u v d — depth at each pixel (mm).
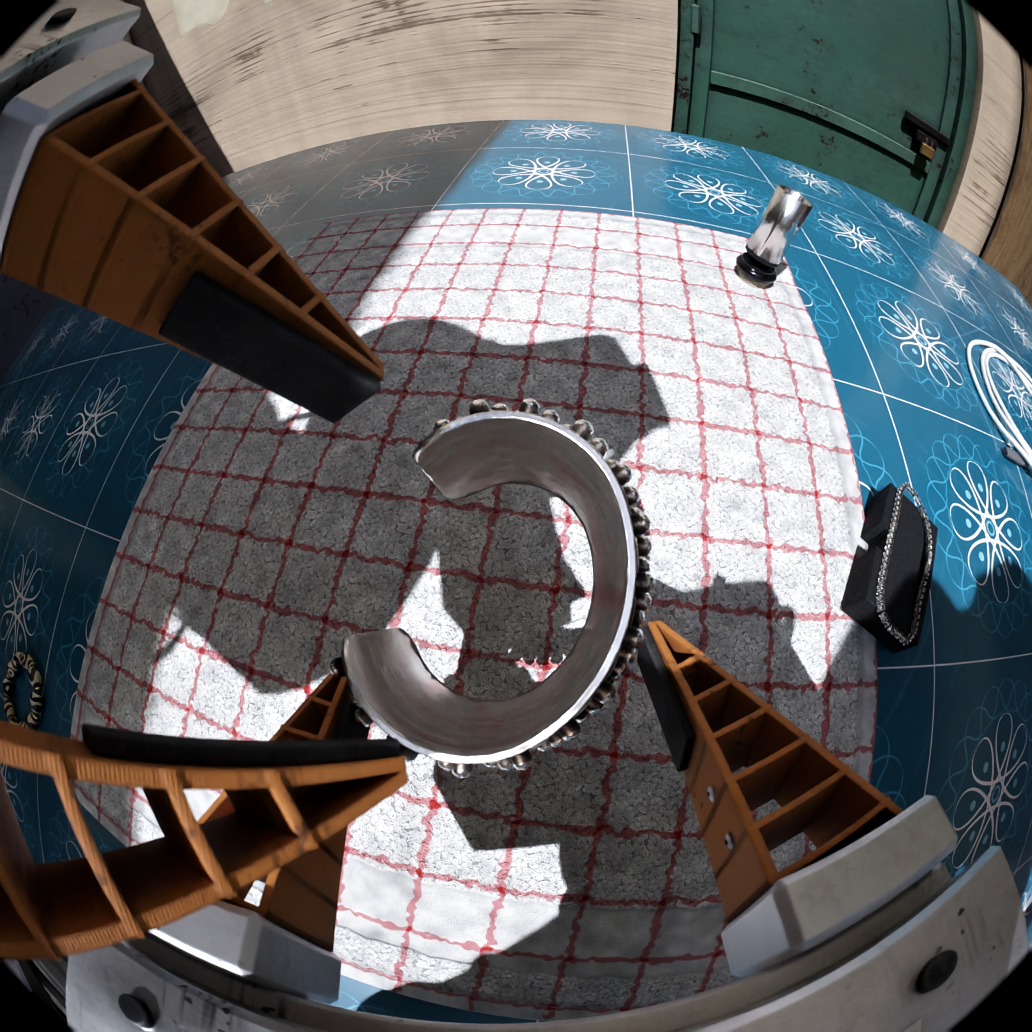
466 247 277
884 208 358
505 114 763
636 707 146
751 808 60
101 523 204
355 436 207
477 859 124
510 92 706
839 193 359
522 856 124
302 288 53
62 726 143
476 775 139
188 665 160
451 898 116
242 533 188
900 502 151
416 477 194
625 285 246
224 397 231
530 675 154
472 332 233
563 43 567
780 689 142
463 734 88
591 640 104
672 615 159
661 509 179
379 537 182
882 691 136
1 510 227
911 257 295
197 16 337
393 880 120
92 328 337
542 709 95
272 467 203
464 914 113
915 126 410
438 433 78
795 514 173
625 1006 85
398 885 119
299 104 726
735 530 172
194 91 598
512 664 156
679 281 248
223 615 170
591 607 113
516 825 129
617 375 213
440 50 608
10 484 241
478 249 274
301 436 210
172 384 252
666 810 127
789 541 168
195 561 183
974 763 104
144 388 256
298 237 326
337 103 737
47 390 299
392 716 78
